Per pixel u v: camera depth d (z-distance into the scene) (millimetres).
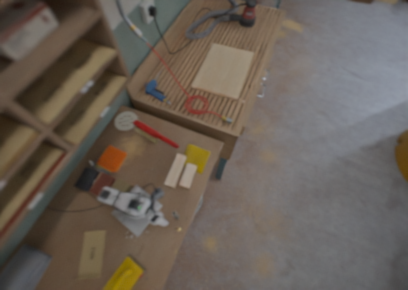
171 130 1049
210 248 1554
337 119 2075
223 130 1046
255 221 1638
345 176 1800
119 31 916
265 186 1767
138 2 964
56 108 489
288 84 2297
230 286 1443
